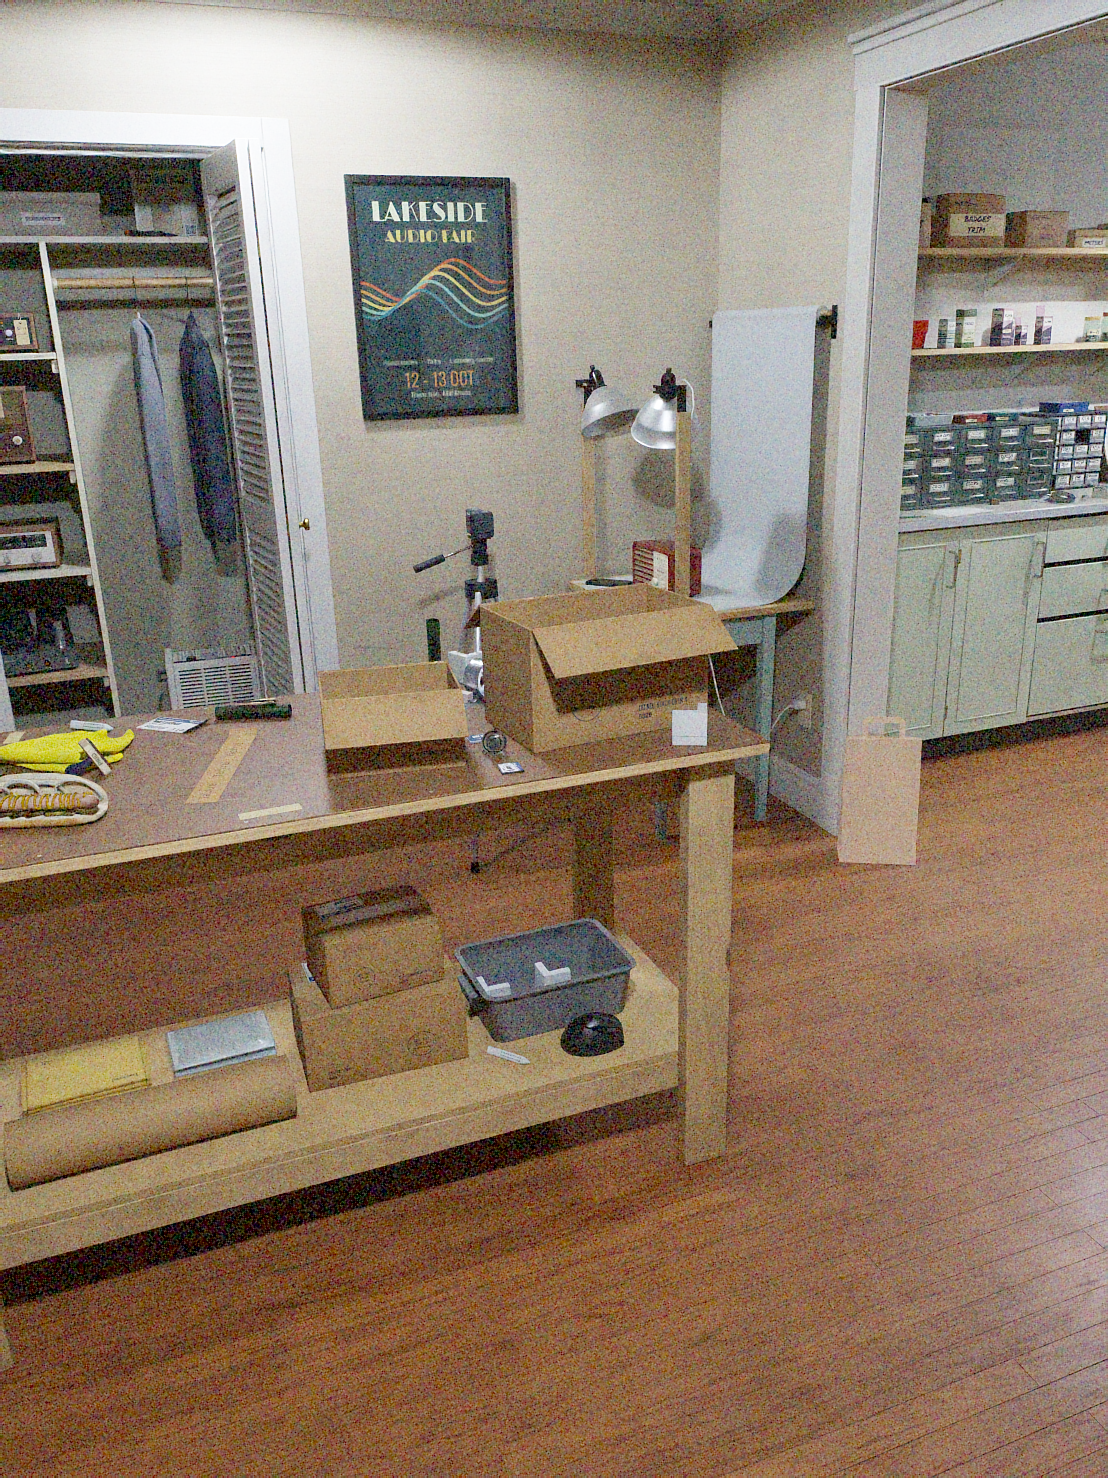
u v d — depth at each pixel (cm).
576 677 191.7
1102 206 434.2
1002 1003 274.4
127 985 292.5
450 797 176.8
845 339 325.4
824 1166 222.7
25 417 362.6
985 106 404.3
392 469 367.0
